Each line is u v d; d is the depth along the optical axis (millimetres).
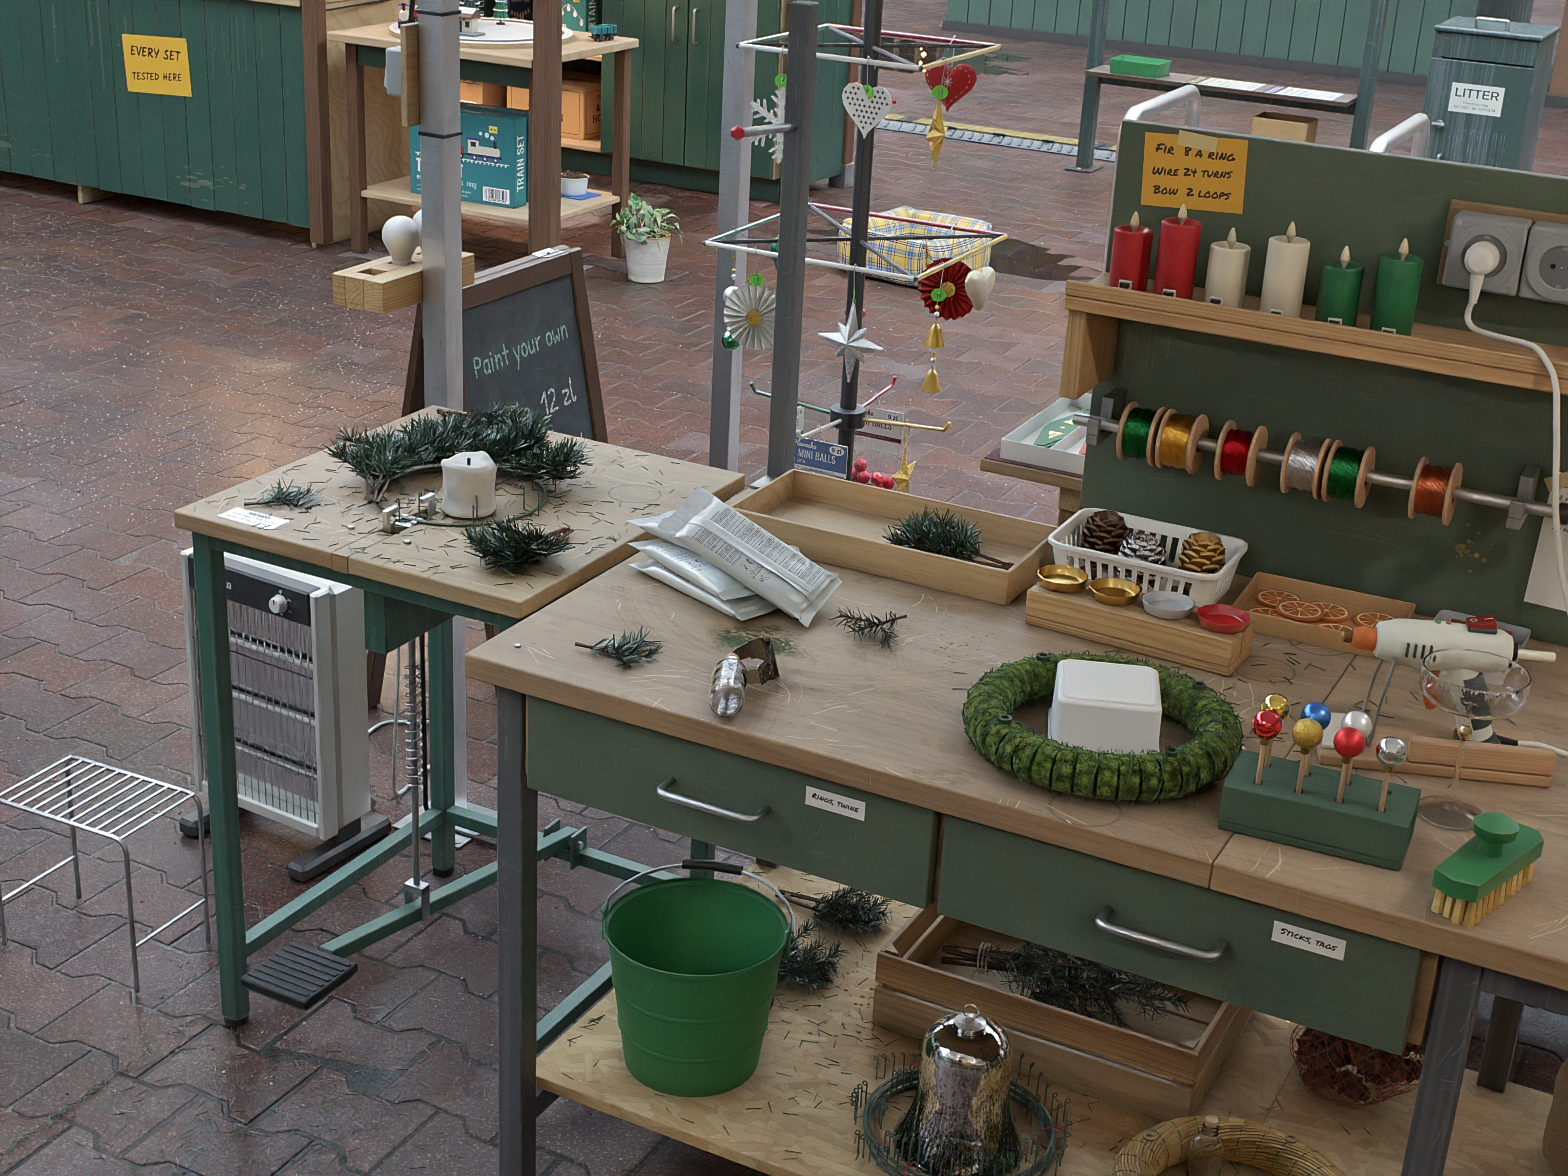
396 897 3419
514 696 2418
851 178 8834
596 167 8816
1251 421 2661
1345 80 12414
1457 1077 2016
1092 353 2629
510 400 3851
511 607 2545
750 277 3340
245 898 3391
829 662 2418
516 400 3867
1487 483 2547
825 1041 2785
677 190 8606
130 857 3493
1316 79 12392
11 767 3763
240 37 7241
